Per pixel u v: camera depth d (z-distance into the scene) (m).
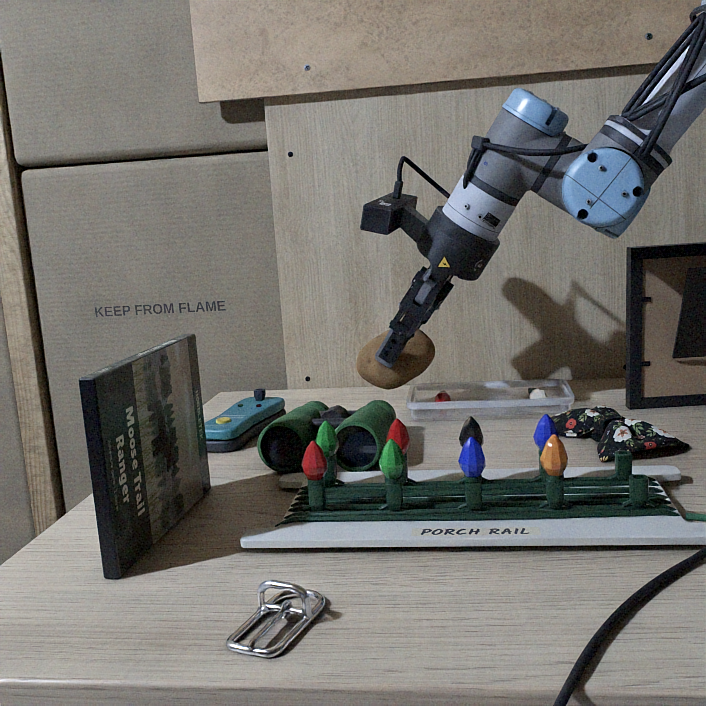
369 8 0.959
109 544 0.521
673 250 0.813
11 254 1.101
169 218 1.075
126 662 0.426
